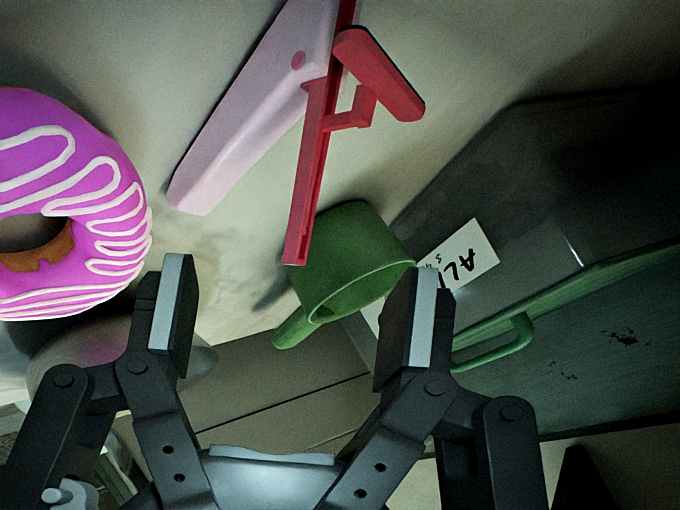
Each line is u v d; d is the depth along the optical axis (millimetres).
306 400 541
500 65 174
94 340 222
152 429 89
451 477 107
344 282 240
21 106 103
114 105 127
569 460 494
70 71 113
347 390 561
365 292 300
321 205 231
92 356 220
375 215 240
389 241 236
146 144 146
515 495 88
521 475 88
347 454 103
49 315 184
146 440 88
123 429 469
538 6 151
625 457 462
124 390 95
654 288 363
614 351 414
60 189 117
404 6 131
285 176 193
